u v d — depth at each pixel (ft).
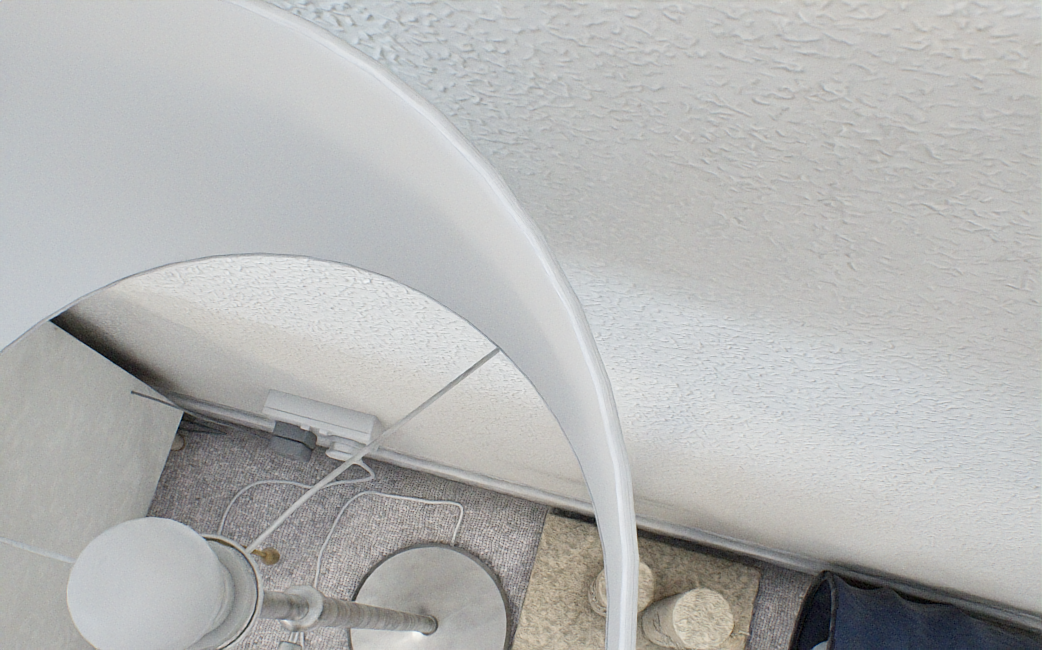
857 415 2.753
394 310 2.949
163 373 5.199
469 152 1.067
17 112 1.454
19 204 1.701
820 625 5.572
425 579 5.667
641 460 4.129
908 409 2.588
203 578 1.478
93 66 1.362
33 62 1.342
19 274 1.907
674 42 1.350
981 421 2.528
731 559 5.703
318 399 4.737
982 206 1.546
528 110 1.626
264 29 1.165
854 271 1.885
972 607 5.452
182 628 1.453
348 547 5.780
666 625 4.617
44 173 1.638
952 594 5.427
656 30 1.335
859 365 2.368
